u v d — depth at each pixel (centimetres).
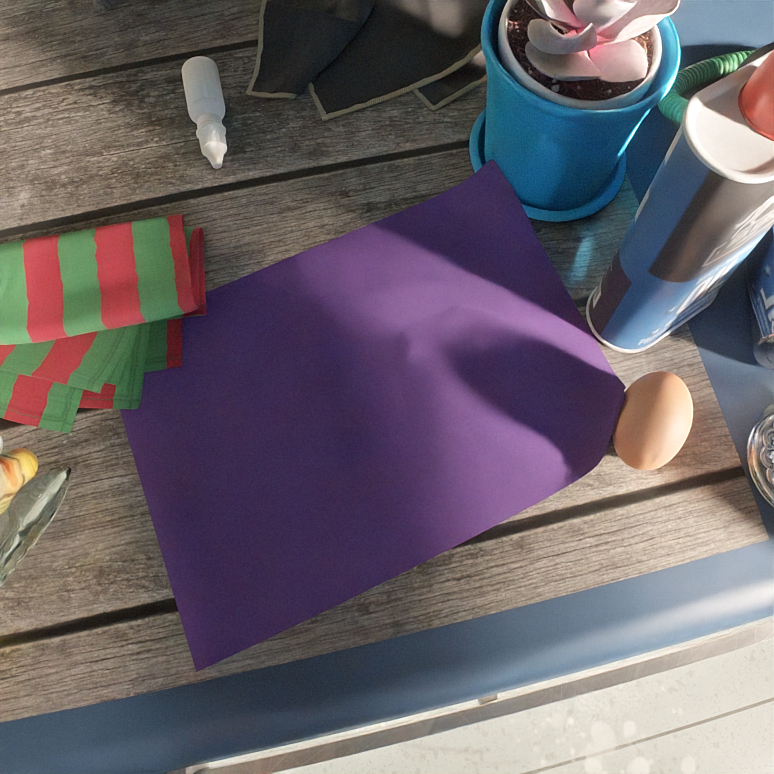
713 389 41.5
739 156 27.8
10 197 46.8
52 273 42.2
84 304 41.4
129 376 41.4
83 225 45.9
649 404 36.7
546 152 40.3
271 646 35.9
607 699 96.6
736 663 98.2
